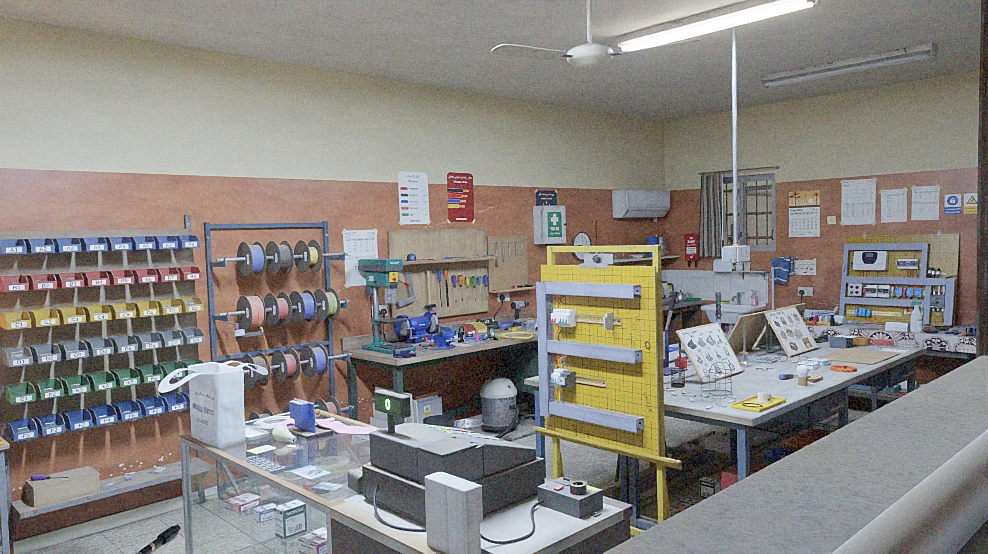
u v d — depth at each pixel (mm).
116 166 4272
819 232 7043
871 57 5318
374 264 5224
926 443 342
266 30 4224
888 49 5201
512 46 3190
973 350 5581
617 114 7623
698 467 4410
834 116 6886
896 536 199
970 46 5217
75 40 4118
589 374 3561
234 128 4755
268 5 3778
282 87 4983
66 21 3984
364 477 2066
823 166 6985
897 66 5785
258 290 4891
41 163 4014
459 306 6104
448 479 1721
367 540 1895
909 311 6382
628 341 3377
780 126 7263
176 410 4320
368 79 5465
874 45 5066
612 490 3940
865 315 6604
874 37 4846
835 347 4935
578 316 3587
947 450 331
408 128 5733
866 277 6627
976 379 475
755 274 7542
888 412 399
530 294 6753
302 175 5099
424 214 5860
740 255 4401
